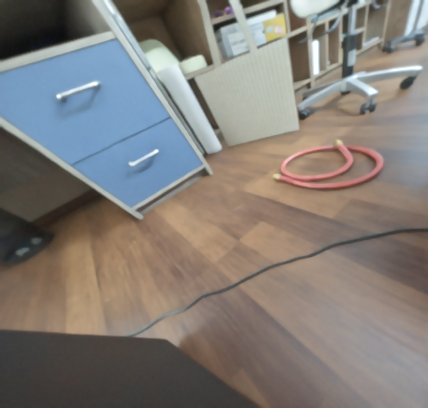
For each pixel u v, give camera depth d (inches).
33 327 18.87
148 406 5.81
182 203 28.49
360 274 12.67
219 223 21.85
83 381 5.65
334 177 21.39
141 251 22.65
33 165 35.76
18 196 37.42
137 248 23.39
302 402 9.12
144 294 17.44
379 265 12.71
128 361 7.84
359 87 31.54
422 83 33.33
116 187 24.67
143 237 24.85
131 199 26.58
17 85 16.16
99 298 18.95
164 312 15.33
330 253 14.52
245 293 14.30
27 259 30.99
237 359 11.30
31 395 4.48
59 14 21.68
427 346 9.18
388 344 9.68
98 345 8.05
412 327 9.87
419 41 53.24
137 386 6.52
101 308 17.85
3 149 32.59
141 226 27.24
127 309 16.77
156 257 20.90
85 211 39.83
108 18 17.52
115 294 18.65
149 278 18.80
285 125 35.43
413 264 12.09
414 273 11.69
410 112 26.95
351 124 30.17
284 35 42.90
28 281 25.86
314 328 11.22
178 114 35.71
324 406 8.80
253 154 33.81
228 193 26.32
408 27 63.93
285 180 23.28
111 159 22.89
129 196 26.22
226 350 11.84
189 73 35.11
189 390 7.71
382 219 15.30
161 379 7.60
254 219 20.39
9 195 36.58
